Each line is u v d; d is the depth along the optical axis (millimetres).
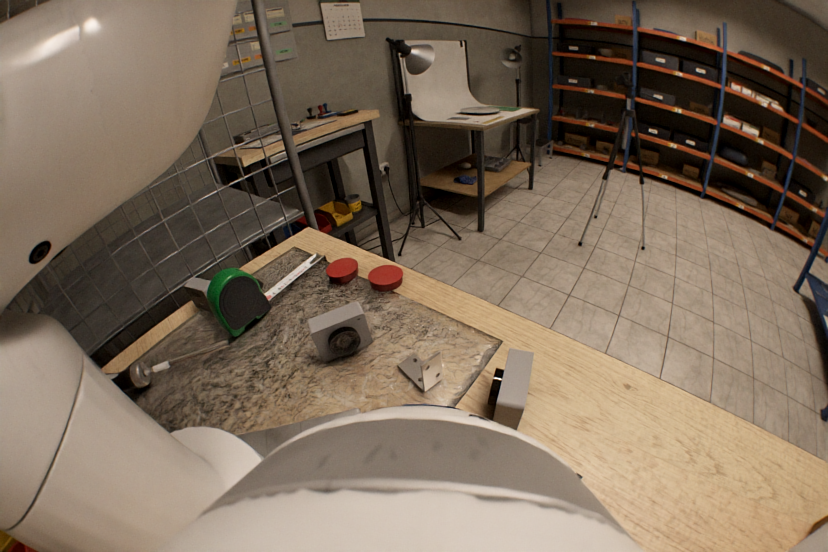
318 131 1196
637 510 151
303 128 1215
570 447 205
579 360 265
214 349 314
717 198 2385
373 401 264
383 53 1762
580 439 208
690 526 124
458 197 2688
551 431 219
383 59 1785
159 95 56
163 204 1192
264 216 623
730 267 1533
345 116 1341
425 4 1788
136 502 59
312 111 1605
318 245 488
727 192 2172
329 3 1313
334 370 295
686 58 1917
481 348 295
